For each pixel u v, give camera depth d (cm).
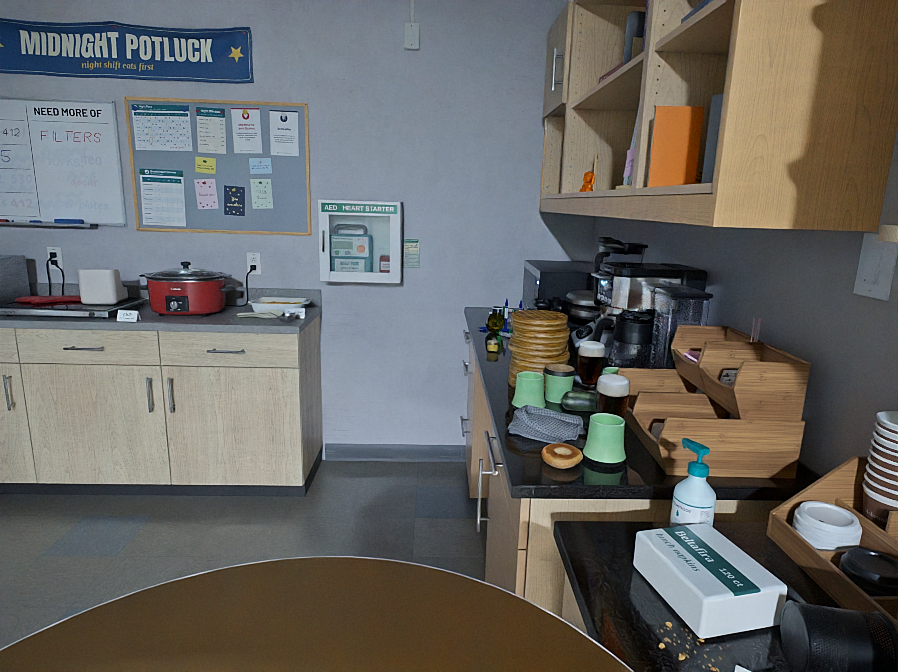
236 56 276.3
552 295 248.6
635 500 118.9
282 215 293.4
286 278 301.8
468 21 277.3
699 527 90.1
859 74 101.7
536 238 302.0
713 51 141.3
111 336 254.9
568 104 230.3
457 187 294.6
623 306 164.5
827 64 101.1
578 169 236.2
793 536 92.6
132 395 261.3
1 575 219.8
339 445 323.6
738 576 77.8
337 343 310.6
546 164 277.9
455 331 311.6
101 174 285.5
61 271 294.5
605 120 232.3
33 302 262.0
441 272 304.1
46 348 255.0
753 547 95.9
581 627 91.7
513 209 298.2
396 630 47.9
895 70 101.7
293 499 281.7
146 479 270.8
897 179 103.8
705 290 176.4
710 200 108.3
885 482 90.0
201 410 264.2
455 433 324.9
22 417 261.7
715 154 118.4
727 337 149.9
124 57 274.5
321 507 275.2
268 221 293.8
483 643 46.8
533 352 169.9
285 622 48.4
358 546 245.1
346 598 51.5
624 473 121.2
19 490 278.1
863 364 111.1
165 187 288.1
